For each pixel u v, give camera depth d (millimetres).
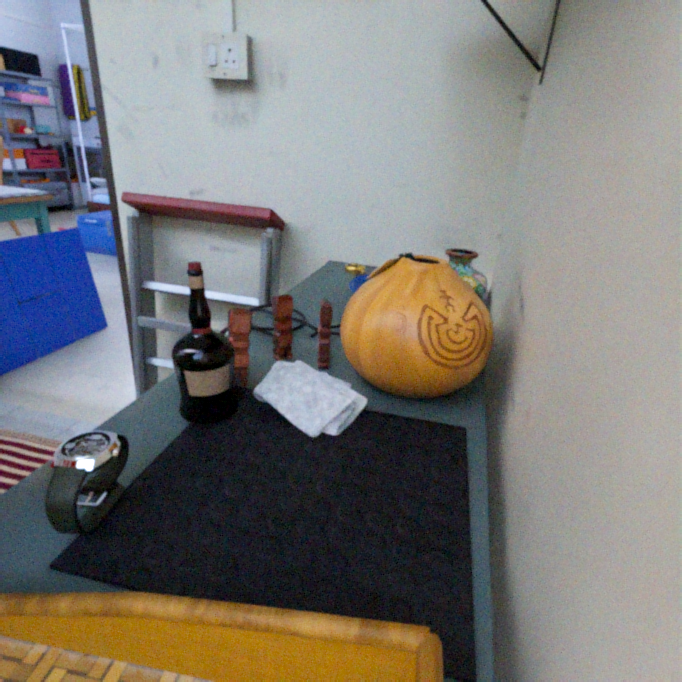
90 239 4313
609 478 213
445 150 1050
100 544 330
